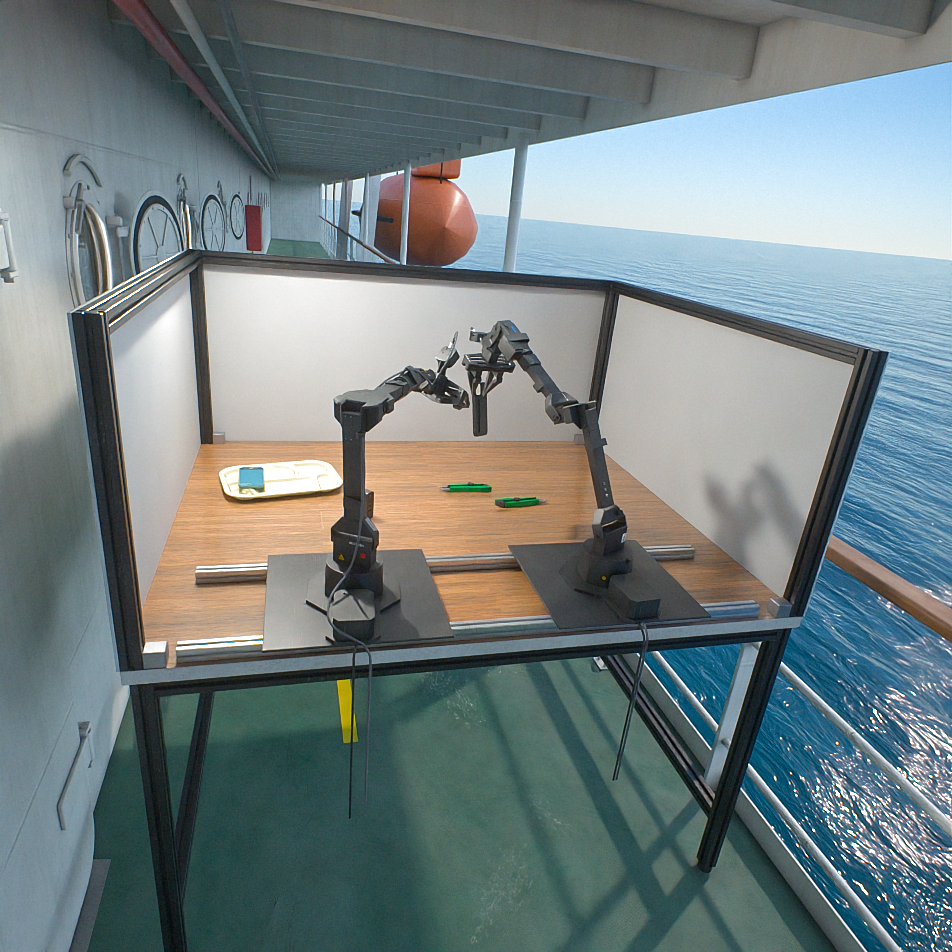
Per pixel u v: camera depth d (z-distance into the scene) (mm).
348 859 1911
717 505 1961
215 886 1802
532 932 1764
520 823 2078
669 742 2157
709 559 1878
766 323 1691
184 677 1270
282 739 2309
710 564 1850
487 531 1915
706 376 2005
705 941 1784
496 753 2338
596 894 1881
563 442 2748
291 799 2083
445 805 2115
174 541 1699
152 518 1534
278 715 2413
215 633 1364
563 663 2848
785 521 1691
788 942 1802
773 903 1904
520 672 2766
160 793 1372
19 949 1318
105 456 1086
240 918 1729
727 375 1909
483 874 1906
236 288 2222
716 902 1891
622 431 2521
